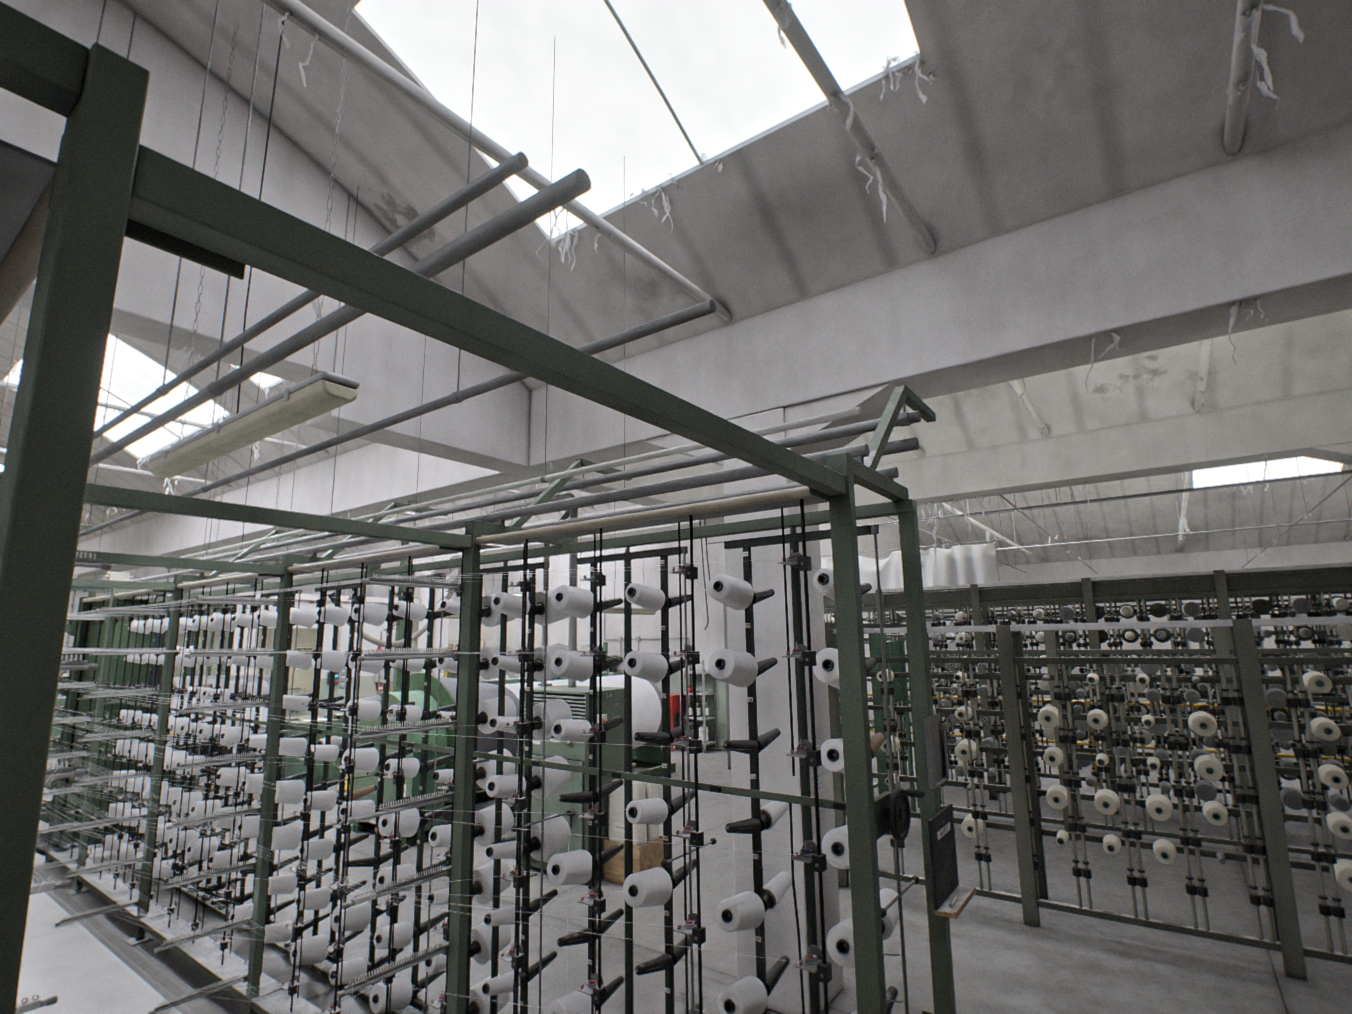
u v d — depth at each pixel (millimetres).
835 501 1783
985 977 3636
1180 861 5384
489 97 3400
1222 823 4041
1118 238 2901
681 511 2095
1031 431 6572
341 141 3780
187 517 9144
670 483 2304
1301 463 13255
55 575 476
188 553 9529
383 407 4115
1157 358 5635
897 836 1639
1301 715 5240
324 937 3748
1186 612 6981
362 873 5438
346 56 2173
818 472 1633
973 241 3265
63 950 3625
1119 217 2910
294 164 3834
